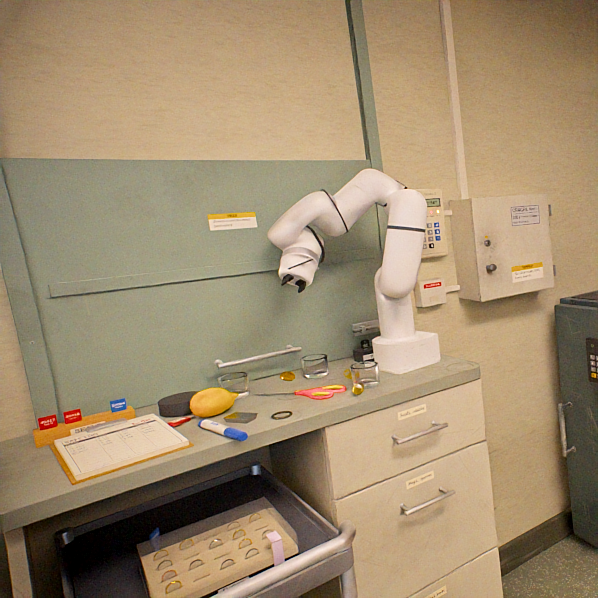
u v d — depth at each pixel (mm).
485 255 1620
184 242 1222
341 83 1435
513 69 1778
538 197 1733
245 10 1289
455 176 1669
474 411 1306
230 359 1295
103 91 1140
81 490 853
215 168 1250
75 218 1109
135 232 1168
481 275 1615
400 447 1189
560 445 2025
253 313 1319
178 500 1220
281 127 1350
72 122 1114
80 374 1130
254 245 1310
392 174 1539
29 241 1071
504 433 1856
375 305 1513
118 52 1152
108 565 1019
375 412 1147
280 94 1344
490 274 1636
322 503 1153
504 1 1738
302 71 1373
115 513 1166
